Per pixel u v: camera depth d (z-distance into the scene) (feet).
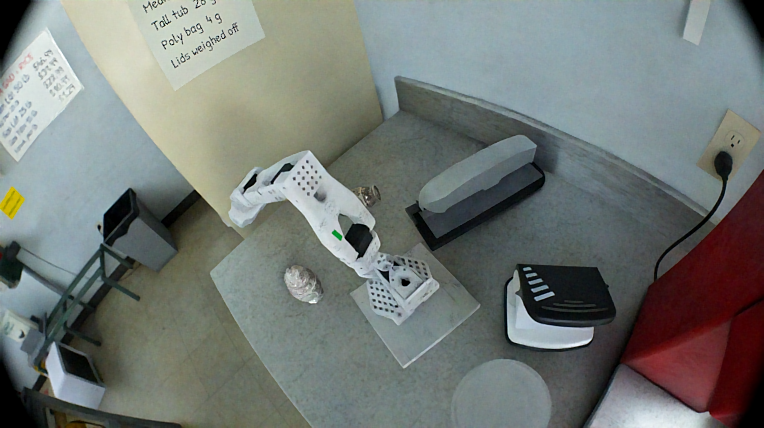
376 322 1.357
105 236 4.406
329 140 2.494
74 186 4.132
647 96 0.987
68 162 3.834
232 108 1.706
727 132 0.698
